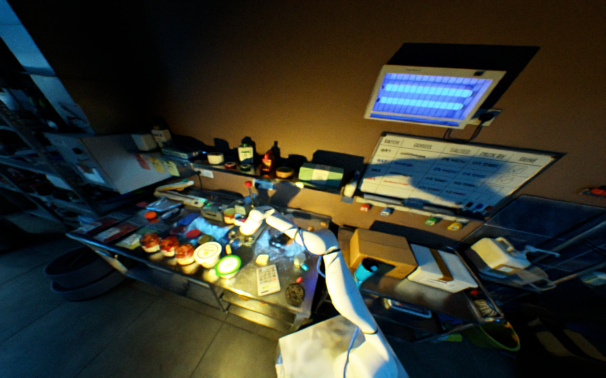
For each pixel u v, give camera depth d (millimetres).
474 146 754
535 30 540
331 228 1360
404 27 609
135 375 912
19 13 671
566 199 802
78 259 1165
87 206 1383
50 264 1113
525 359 1141
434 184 908
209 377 931
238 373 955
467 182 857
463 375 1038
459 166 823
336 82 762
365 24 630
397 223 1154
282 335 1132
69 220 1770
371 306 1005
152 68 949
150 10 784
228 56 814
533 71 592
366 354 429
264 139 1034
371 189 1028
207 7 723
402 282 885
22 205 1822
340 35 666
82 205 1389
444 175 866
